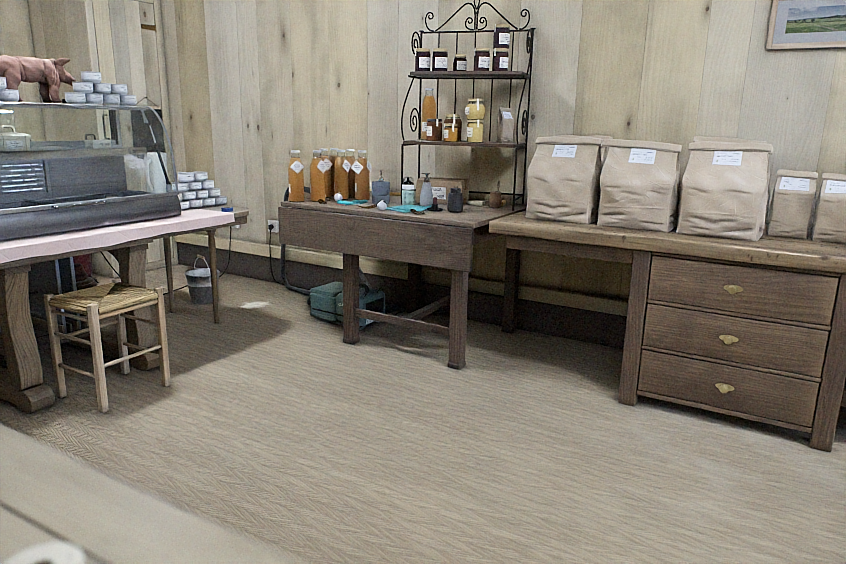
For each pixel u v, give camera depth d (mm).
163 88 5072
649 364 2832
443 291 4058
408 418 2749
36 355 2752
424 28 3879
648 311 2787
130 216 3064
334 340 3677
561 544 1959
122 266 3111
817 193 3035
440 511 2108
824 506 2184
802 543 1990
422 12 3865
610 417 2797
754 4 3010
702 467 2411
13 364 2708
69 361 3298
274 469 2337
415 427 2671
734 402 2684
